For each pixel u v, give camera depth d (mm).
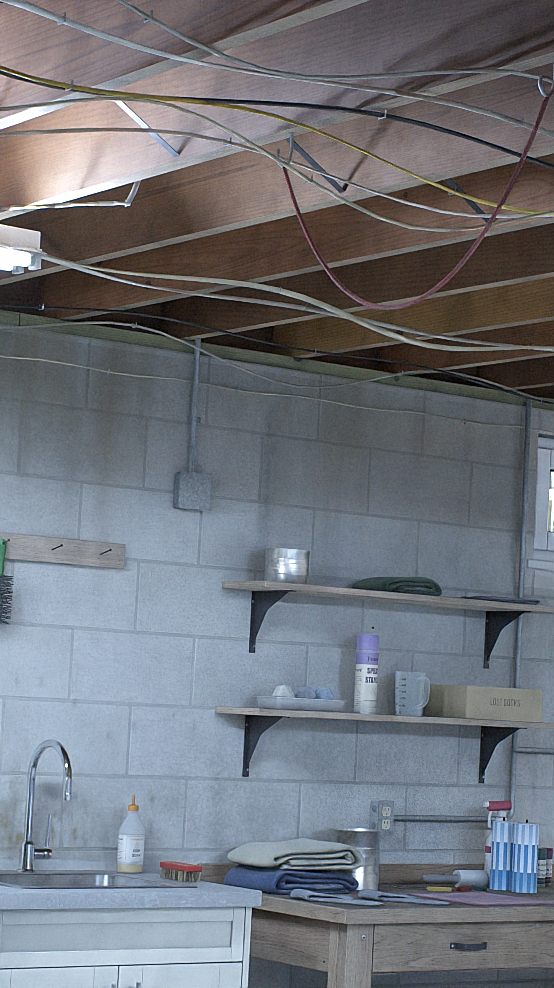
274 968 6708
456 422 7213
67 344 6381
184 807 6549
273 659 6754
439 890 6771
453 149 4409
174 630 6552
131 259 6103
